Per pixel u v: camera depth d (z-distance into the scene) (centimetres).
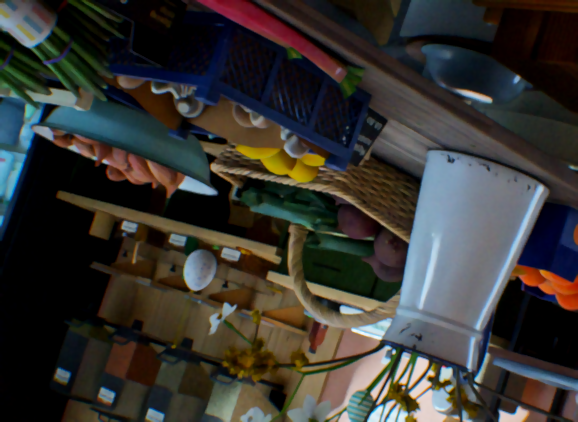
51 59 174.2
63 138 250.0
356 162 215.0
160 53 177.6
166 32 177.7
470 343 220.6
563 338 487.0
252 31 181.7
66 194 634.8
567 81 245.9
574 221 234.4
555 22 238.5
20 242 636.0
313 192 265.3
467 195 218.9
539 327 475.4
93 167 648.9
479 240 218.6
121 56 192.6
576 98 255.6
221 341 607.1
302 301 282.1
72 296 662.0
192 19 184.5
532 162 211.8
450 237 219.1
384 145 239.1
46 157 639.6
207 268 196.8
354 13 296.2
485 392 470.3
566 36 235.9
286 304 587.7
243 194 274.6
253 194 273.0
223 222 611.2
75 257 660.0
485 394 470.5
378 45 316.2
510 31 244.8
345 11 297.0
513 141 207.5
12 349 641.2
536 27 241.1
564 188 222.3
